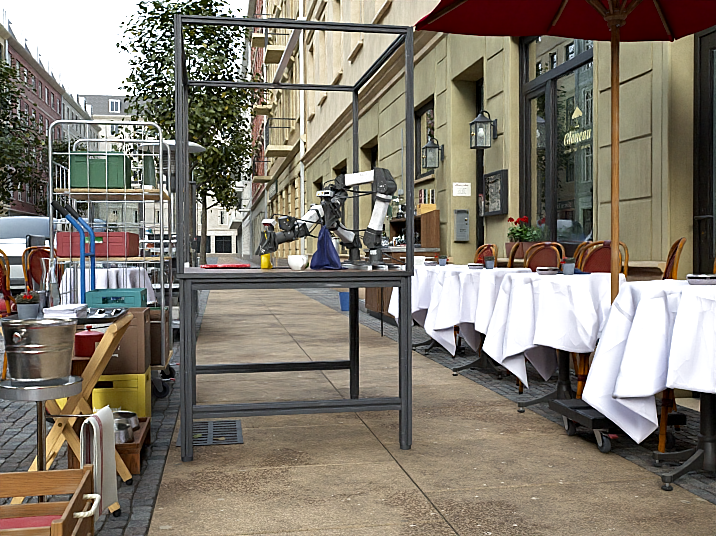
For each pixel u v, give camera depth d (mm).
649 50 4736
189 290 3252
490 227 7545
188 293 3252
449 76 8845
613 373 2952
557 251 5764
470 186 8877
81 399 2903
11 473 2074
